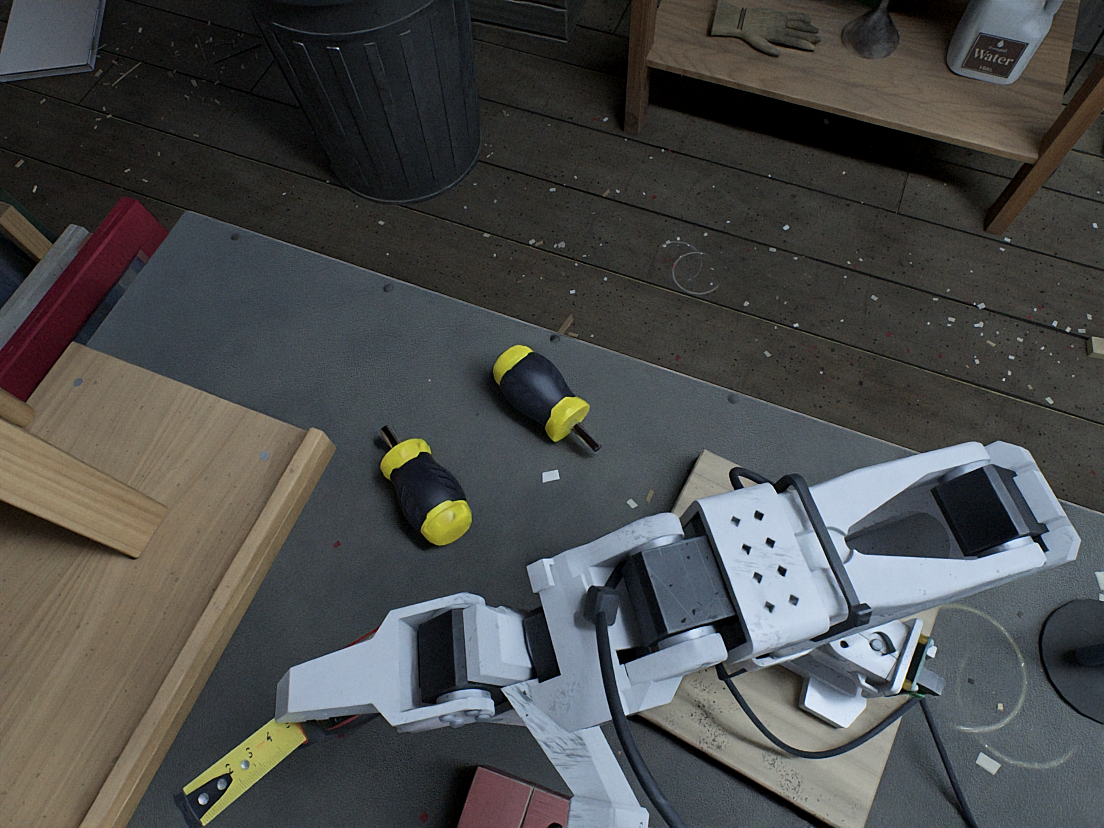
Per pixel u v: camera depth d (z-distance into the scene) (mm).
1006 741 477
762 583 247
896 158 1785
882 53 1609
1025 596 514
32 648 503
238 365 609
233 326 624
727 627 269
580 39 1986
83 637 505
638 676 250
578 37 1989
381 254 1717
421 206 1770
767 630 241
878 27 1586
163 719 471
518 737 487
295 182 1814
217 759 487
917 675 407
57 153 1878
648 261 1685
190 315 630
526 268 1688
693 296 1644
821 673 459
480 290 1668
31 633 507
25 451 437
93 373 589
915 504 327
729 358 1577
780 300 1631
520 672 275
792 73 1612
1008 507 279
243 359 611
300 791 478
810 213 1725
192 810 272
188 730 495
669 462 562
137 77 1979
